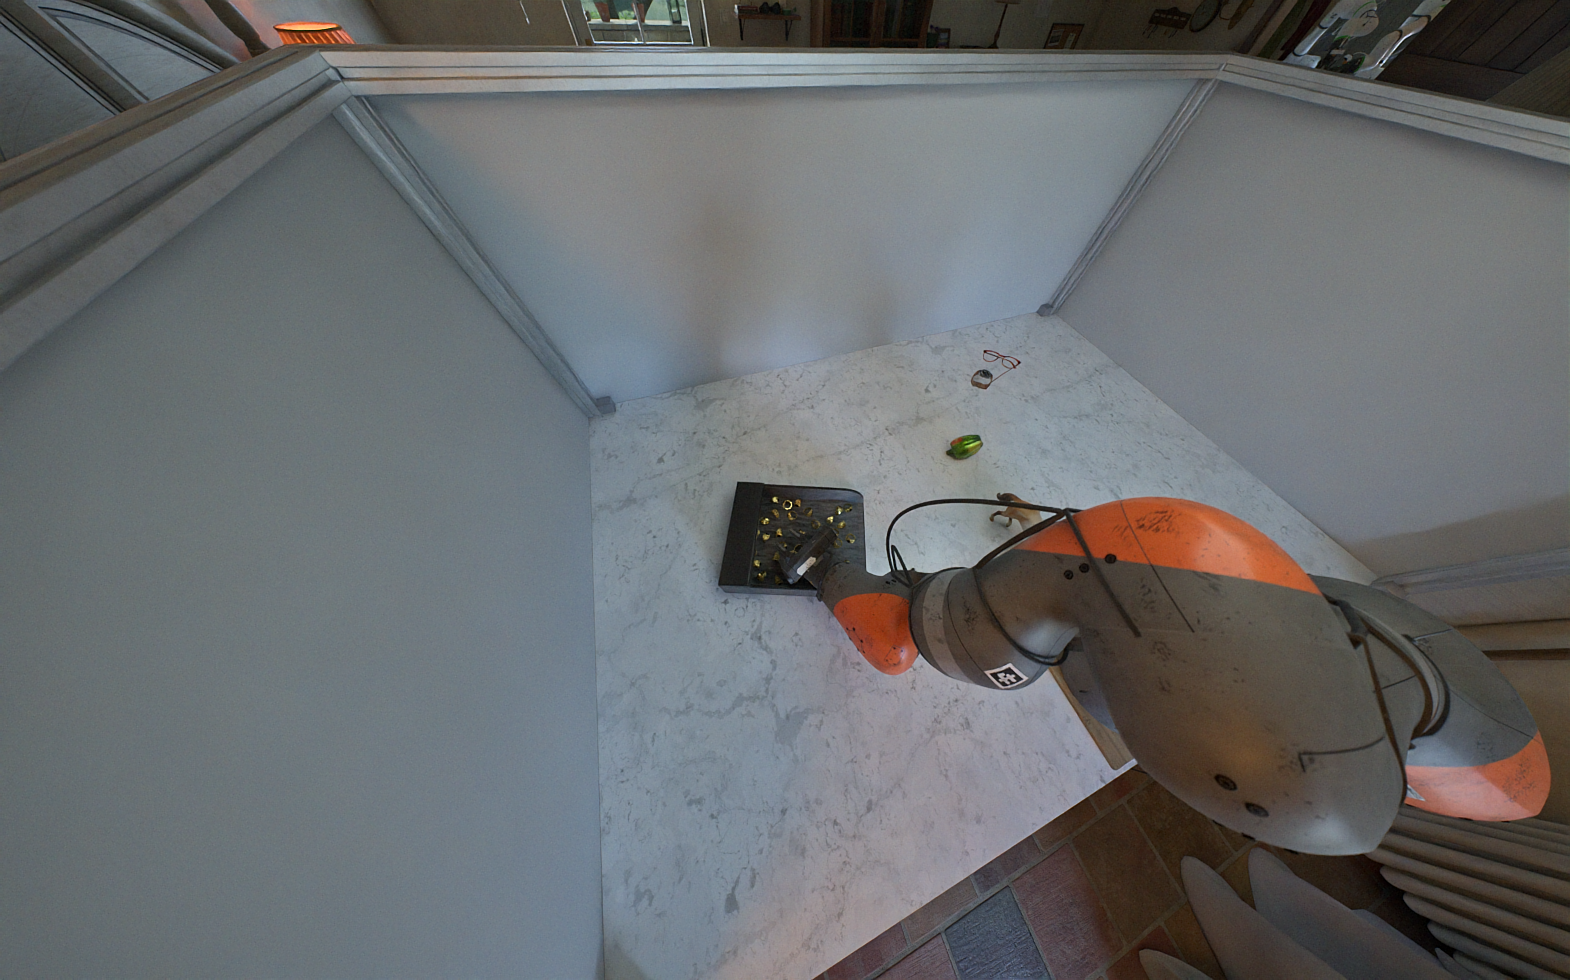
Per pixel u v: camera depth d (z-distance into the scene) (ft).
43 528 0.635
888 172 2.610
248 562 0.873
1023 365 4.065
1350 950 2.996
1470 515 2.374
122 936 0.598
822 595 2.045
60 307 0.648
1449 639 1.117
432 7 7.532
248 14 4.637
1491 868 2.767
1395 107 2.177
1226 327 3.213
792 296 3.178
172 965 0.632
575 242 2.279
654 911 1.679
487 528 1.676
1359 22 10.130
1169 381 3.730
